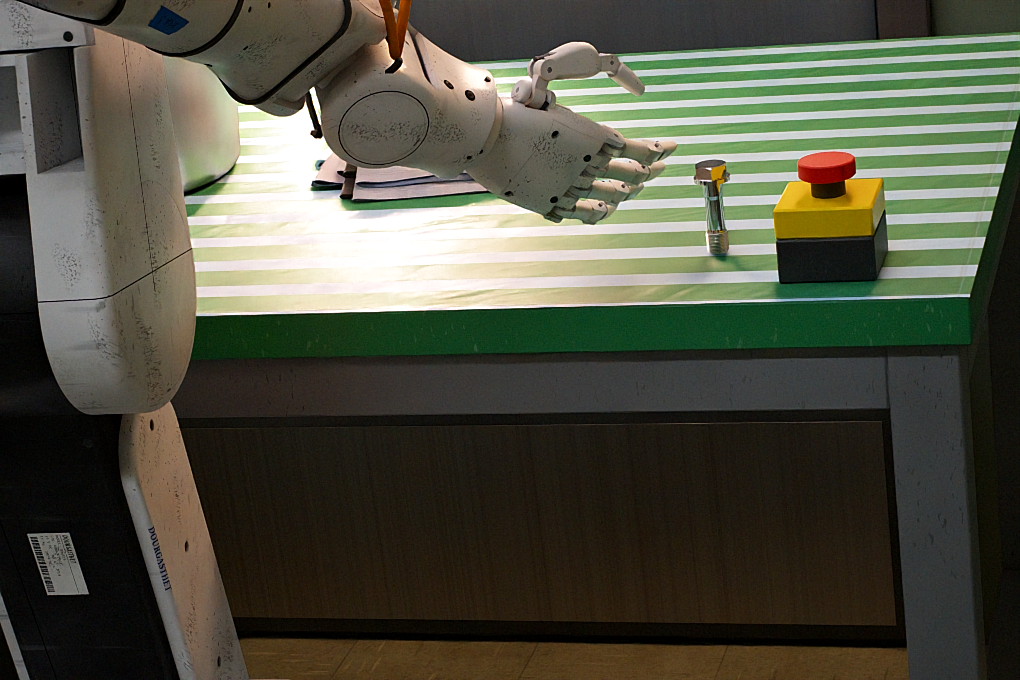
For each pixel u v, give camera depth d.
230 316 1.790
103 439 1.565
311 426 2.903
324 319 1.770
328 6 1.514
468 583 2.920
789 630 2.832
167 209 1.563
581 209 1.742
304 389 1.805
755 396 1.714
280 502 2.948
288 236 1.963
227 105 2.140
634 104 2.235
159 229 1.549
